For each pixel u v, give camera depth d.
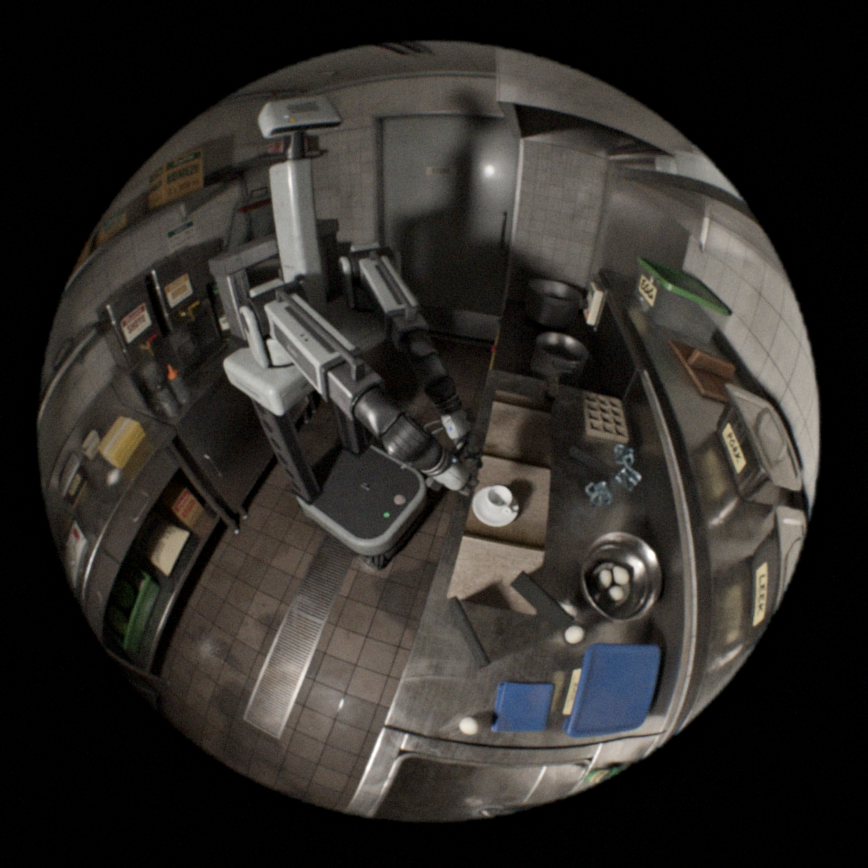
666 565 0.606
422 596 1.399
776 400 0.329
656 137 0.423
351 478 1.541
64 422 0.714
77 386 0.788
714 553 0.219
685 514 0.625
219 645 1.106
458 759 0.398
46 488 0.506
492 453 0.960
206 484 1.353
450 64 0.946
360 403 0.541
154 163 0.607
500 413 1.079
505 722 0.449
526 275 2.247
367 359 2.678
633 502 0.833
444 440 2.073
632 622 0.589
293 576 1.427
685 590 0.493
